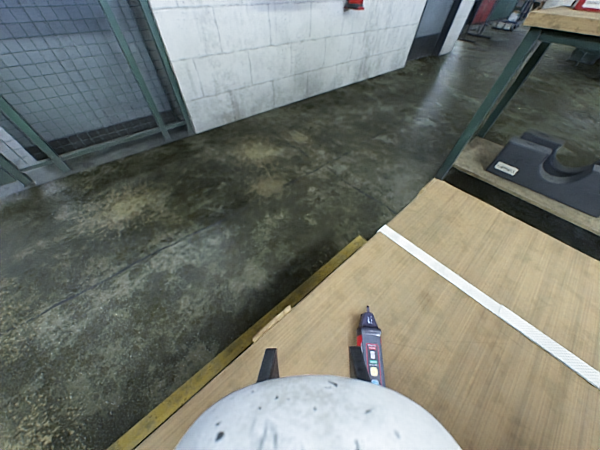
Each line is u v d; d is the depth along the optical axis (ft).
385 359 0.821
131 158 5.073
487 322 0.922
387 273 1.055
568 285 1.049
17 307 2.861
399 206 4.368
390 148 5.785
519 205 4.522
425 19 10.315
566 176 3.941
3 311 2.823
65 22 4.065
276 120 6.580
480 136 5.209
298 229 3.890
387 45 9.056
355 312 0.929
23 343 2.601
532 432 0.702
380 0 7.435
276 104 7.090
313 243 3.706
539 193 3.912
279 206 4.243
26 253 3.379
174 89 5.063
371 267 1.073
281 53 6.188
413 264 1.093
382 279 1.033
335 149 5.651
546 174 3.846
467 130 3.866
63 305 2.901
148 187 4.454
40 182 4.428
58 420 2.183
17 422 2.161
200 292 3.086
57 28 4.045
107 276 3.187
